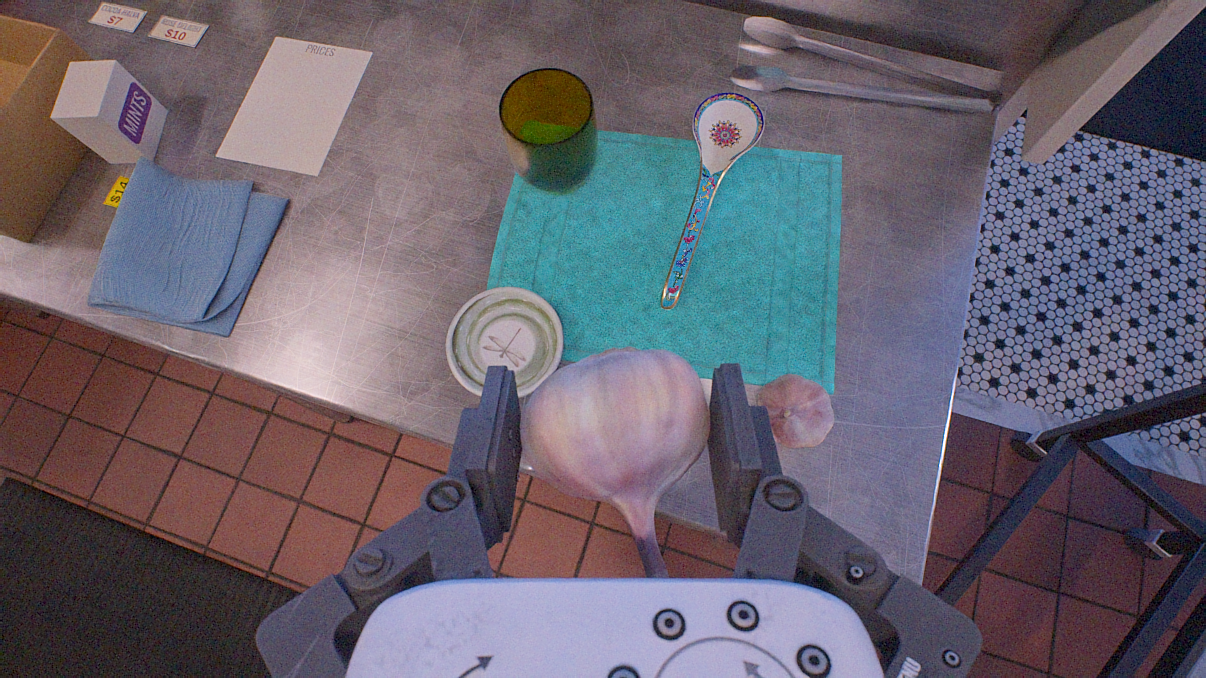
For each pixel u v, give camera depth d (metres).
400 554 0.146
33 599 1.359
